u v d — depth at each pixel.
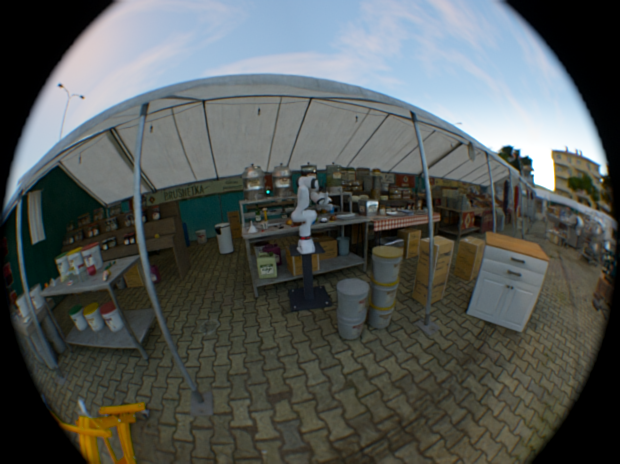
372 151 5.238
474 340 1.173
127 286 2.379
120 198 3.738
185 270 2.895
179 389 0.950
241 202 2.274
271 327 1.741
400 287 2.255
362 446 0.642
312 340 1.561
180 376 1.068
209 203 4.999
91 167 2.119
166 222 2.525
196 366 1.207
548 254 2.189
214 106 2.654
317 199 2.144
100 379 0.659
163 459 0.357
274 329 1.717
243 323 1.791
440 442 0.502
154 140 2.676
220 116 2.937
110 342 0.972
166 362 1.166
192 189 4.646
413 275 2.507
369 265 2.964
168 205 2.658
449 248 1.678
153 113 2.123
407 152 5.586
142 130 0.664
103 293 2.029
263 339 1.582
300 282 2.587
